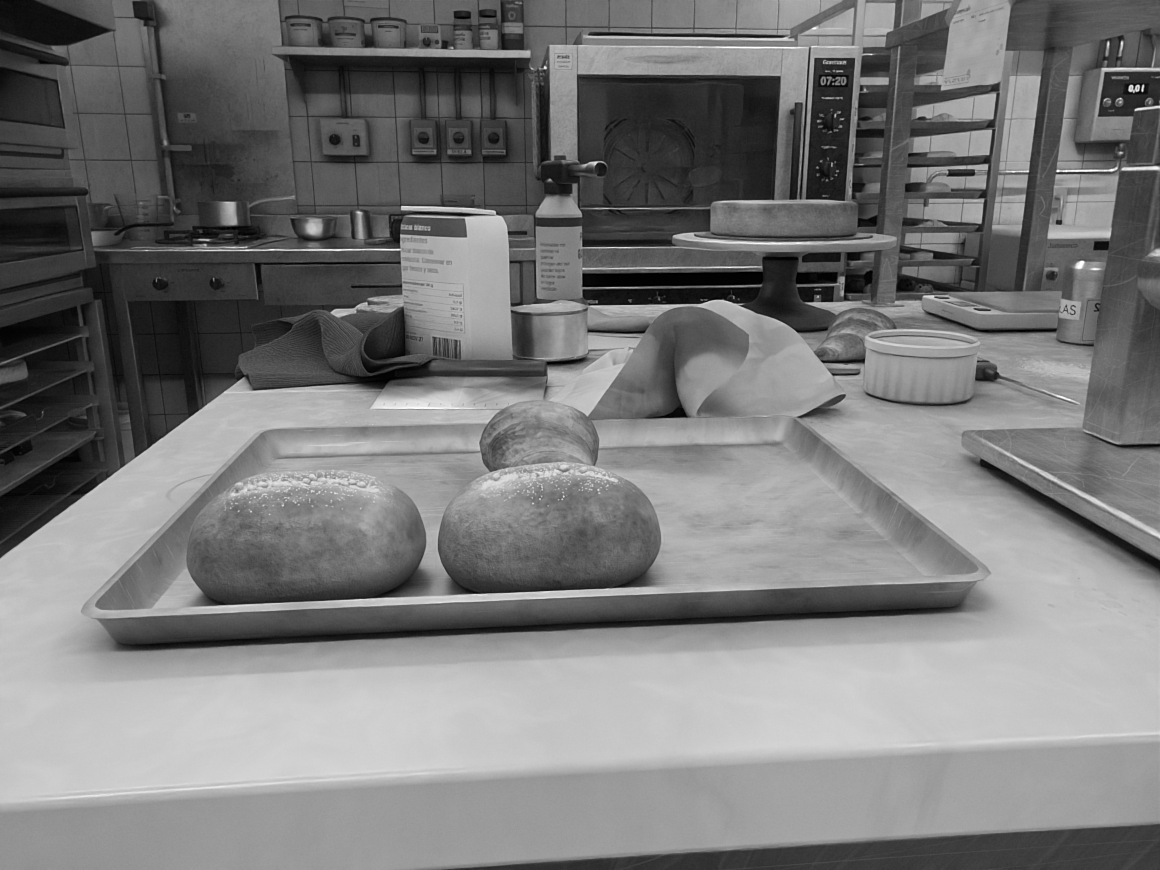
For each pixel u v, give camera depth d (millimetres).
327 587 413
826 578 454
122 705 348
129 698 353
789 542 499
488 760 314
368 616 393
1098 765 331
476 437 672
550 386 892
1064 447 604
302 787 304
